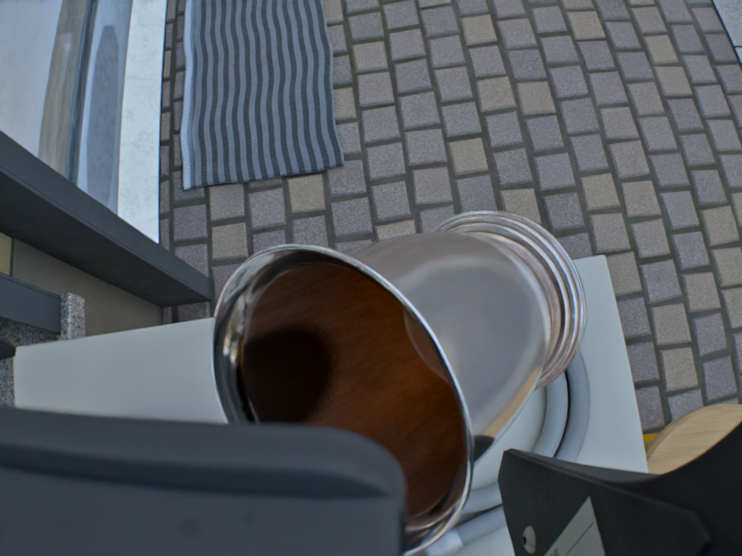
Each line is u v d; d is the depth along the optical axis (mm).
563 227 1281
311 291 161
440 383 195
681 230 1262
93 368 518
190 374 510
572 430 457
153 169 1397
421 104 1383
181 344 517
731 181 1277
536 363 146
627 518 73
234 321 142
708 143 1309
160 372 512
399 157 1355
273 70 1434
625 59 1377
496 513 444
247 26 1478
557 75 1378
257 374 153
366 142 1372
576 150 1324
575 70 1379
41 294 645
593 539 84
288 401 160
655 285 1232
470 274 135
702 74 1354
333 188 1346
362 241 1310
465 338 119
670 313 1214
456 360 114
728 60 1362
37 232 770
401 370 193
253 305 141
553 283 174
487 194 1314
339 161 1349
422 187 1331
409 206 1326
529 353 140
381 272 121
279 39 1457
